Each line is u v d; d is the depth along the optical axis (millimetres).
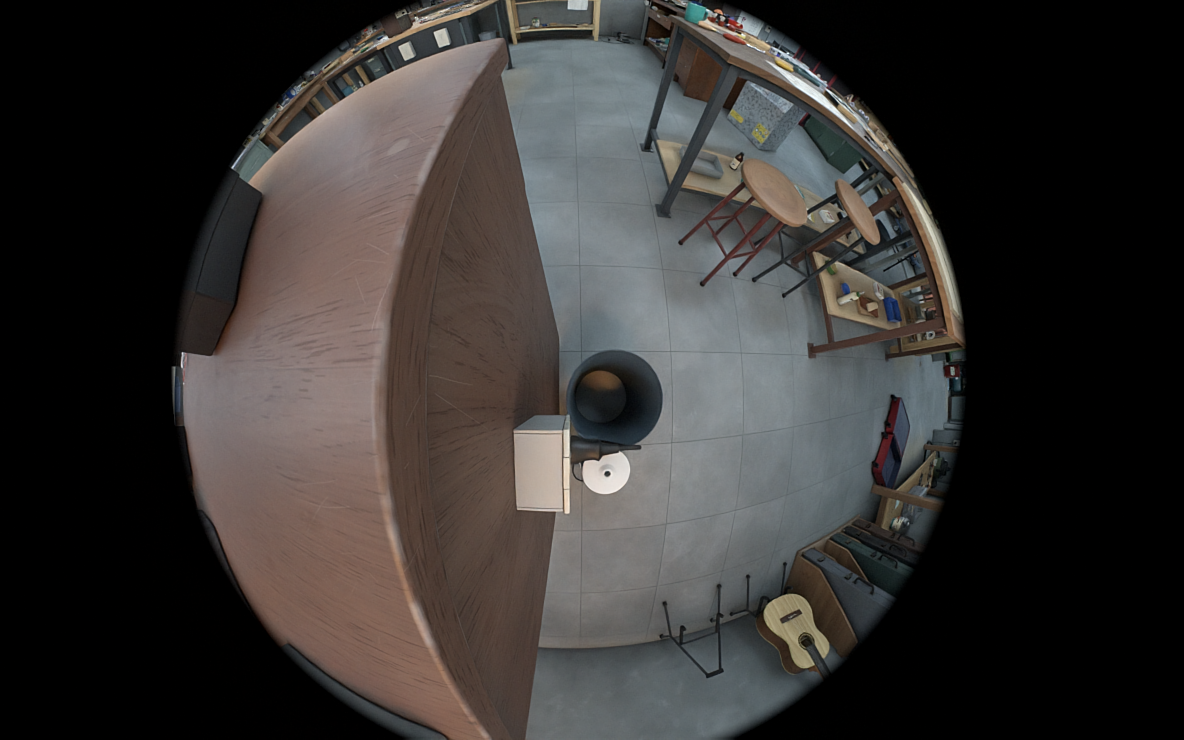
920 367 952
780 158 1128
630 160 1094
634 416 815
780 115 746
